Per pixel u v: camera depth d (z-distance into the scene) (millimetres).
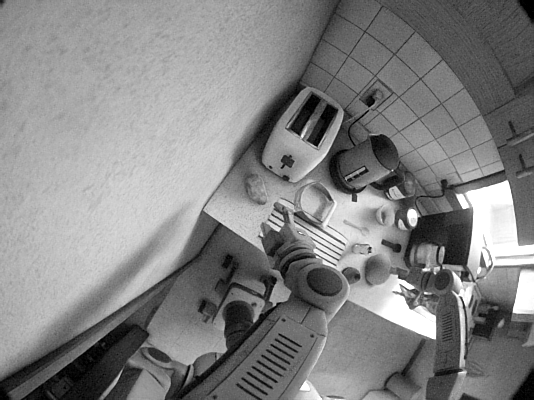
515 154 79
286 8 166
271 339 132
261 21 156
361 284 577
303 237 288
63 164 69
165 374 224
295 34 261
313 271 210
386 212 629
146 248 289
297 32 260
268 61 265
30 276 52
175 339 1144
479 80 81
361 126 634
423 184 628
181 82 136
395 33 264
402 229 630
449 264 376
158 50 88
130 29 57
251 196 541
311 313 163
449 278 242
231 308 893
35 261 58
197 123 216
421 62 279
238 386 87
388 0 94
